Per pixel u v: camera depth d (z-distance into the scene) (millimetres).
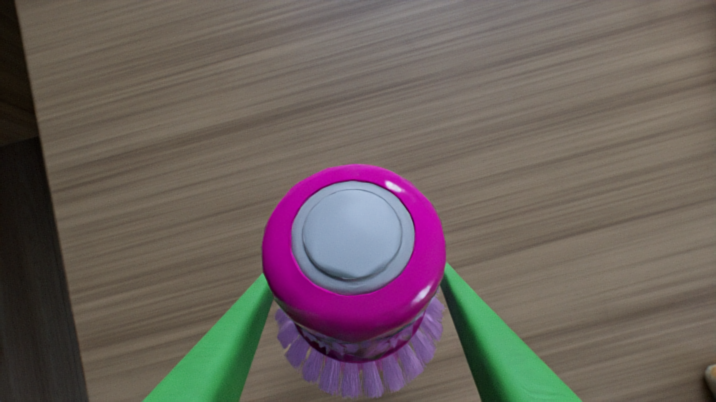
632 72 253
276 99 261
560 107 253
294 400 243
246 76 263
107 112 265
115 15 271
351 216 115
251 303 143
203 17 268
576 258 244
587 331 240
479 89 256
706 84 250
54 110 266
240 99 262
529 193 249
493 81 256
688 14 255
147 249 255
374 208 116
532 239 246
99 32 270
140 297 252
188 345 248
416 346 171
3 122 822
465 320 135
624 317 239
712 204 243
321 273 110
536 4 260
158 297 252
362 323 107
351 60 261
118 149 262
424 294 111
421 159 253
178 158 260
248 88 262
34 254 1030
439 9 262
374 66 260
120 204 259
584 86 253
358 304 107
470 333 129
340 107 259
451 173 252
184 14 269
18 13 275
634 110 251
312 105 259
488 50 258
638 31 255
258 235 253
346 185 122
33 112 854
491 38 259
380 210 116
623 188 246
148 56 267
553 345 240
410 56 260
